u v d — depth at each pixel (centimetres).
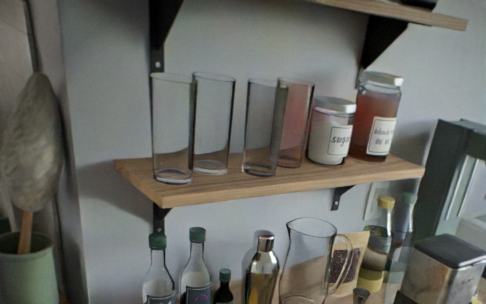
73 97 72.9
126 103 78.1
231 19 82.4
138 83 77.8
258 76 90.9
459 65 127.3
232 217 103.6
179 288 96.8
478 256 100.8
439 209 131.3
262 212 108.4
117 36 72.7
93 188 81.4
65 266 98.6
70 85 71.9
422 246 101.0
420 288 103.6
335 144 94.2
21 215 114.2
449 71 125.9
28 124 72.7
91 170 79.8
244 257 102.8
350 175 94.8
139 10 72.9
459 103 135.6
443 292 99.6
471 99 138.3
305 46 94.3
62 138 77.9
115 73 74.9
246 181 81.9
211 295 108.0
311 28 93.2
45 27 72.2
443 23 89.8
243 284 104.9
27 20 75.8
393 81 95.9
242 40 85.4
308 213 118.2
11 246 86.3
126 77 76.2
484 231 152.0
